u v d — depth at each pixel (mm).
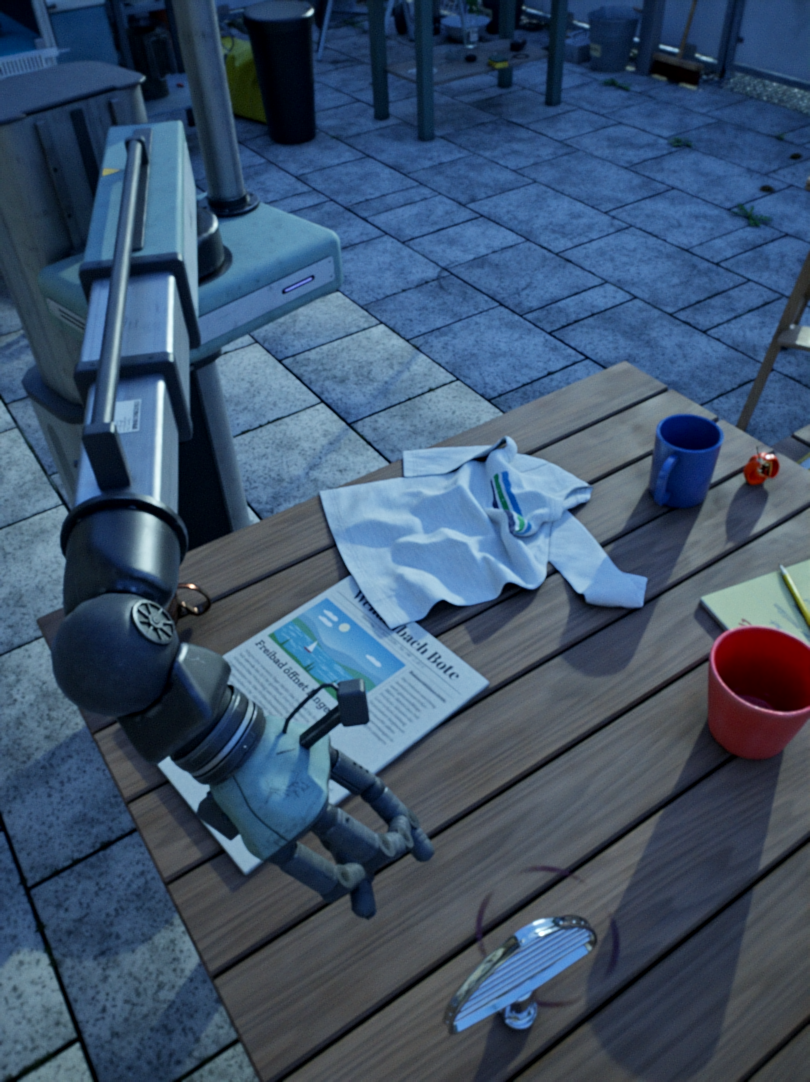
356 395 2701
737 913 763
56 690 1913
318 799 542
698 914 764
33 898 1571
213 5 1127
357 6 6358
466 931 761
